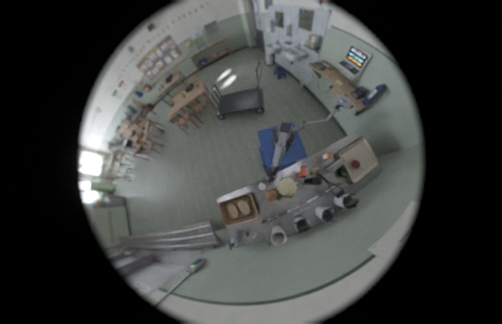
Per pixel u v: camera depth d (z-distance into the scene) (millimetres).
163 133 2772
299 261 372
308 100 1901
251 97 1865
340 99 459
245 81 2461
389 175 474
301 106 1900
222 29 2256
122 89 2105
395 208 238
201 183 1956
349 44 599
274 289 260
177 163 2254
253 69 2566
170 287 311
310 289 199
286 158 1037
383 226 228
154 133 2885
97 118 1972
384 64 398
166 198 2092
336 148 807
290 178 846
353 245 272
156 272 610
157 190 2238
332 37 714
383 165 672
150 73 2423
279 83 2190
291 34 1241
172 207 1987
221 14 1734
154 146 2755
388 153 779
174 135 2562
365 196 525
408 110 377
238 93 1979
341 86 924
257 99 1818
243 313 173
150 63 2116
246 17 1864
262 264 459
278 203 816
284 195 760
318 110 1795
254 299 232
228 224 782
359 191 646
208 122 2329
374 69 531
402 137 533
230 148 2000
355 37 476
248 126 2037
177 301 216
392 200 290
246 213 815
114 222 1795
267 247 632
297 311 136
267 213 814
